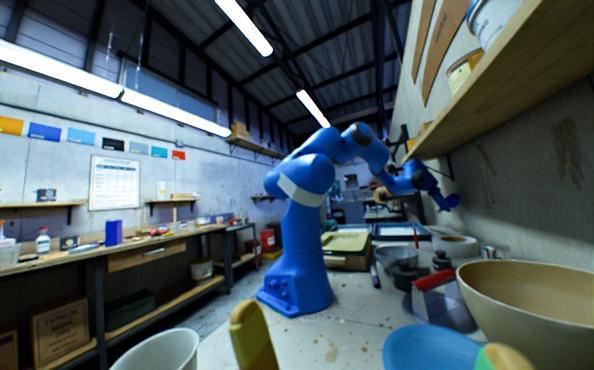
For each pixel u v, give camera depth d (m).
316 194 0.396
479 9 0.223
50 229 1.231
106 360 1.014
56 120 1.334
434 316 0.306
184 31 2.645
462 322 0.282
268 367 0.099
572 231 0.301
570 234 0.306
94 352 0.977
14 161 1.103
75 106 1.455
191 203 2.384
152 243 1.378
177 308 1.490
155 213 1.966
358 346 0.271
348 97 4.414
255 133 4.211
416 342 0.183
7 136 1.080
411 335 0.193
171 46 2.511
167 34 2.469
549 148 0.329
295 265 0.403
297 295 0.376
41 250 1.016
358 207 4.893
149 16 2.167
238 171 3.349
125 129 1.807
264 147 3.772
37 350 0.826
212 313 1.660
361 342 0.278
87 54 1.565
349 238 0.818
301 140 6.525
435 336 0.186
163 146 2.158
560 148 0.305
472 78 0.248
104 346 1.024
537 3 0.129
